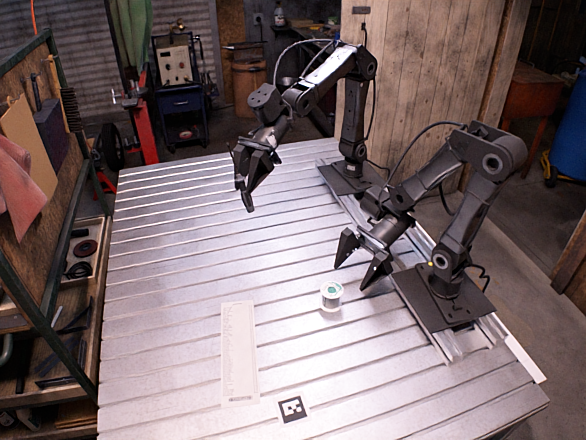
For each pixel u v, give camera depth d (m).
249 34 3.879
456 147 0.661
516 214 2.656
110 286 0.963
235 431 0.684
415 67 2.126
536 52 5.063
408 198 0.821
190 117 3.660
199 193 1.290
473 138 0.628
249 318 0.882
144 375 0.759
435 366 0.784
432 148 2.527
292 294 0.941
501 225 2.555
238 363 0.788
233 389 0.740
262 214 1.198
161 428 0.671
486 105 2.422
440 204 2.749
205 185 1.330
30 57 1.113
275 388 0.744
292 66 4.229
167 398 0.721
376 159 2.466
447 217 2.626
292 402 0.720
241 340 0.833
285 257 1.045
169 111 3.068
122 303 0.910
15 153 0.811
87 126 3.877
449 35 2.048
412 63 2.106
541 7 4.555
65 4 3.155
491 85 2.336
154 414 0.693
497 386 0.733
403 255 1.051
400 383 0.749
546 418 1.478
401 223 0.886
